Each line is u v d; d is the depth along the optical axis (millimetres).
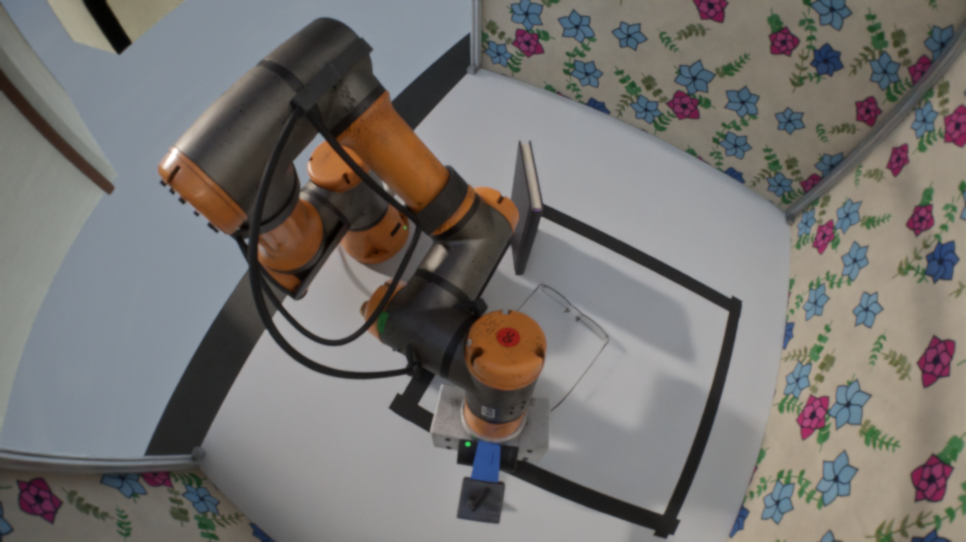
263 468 427
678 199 648
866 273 349
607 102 715
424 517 414
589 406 487
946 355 152
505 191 643
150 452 1002
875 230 346
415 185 282
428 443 462
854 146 416
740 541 345
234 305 1336
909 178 274
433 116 725
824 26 307
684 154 702
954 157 172
